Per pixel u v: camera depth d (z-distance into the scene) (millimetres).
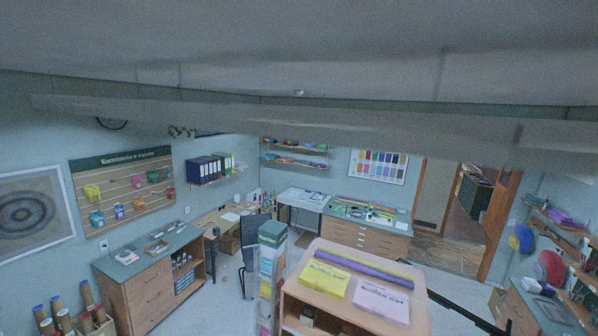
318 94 2859
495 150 475
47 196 1882
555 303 2029
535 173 2903
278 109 683
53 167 1878
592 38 413
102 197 2242
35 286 1916
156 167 2708
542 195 2827
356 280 1529
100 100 1115
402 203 3722
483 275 3416
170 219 3036
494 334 1995
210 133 3596
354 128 595
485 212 5345
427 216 4704
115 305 2231
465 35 431
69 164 1972
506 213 3121
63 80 1863
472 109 3043
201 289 3085
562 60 580
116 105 1062
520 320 2104
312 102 4025
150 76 1579
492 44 478
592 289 1805
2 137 1623
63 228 2013
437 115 2143
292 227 4761
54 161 1895
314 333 1460
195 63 920
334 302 1348
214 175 3243
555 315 1932
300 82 1472
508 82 1011
